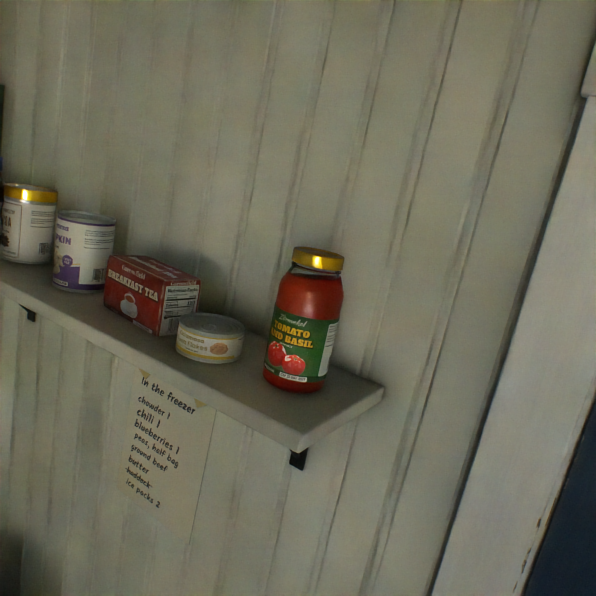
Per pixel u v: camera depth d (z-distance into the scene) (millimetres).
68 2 932
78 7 918
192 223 819
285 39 692
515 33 539
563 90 521
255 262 758
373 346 667
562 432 538
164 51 815
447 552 621
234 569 847
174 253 848
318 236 695
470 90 570
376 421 675
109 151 912
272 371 585
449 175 592
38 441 1141
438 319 616
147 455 937
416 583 668
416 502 656
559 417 538
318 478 736
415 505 657
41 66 996
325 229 688
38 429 1136
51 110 992
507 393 564
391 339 652
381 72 623
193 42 780
